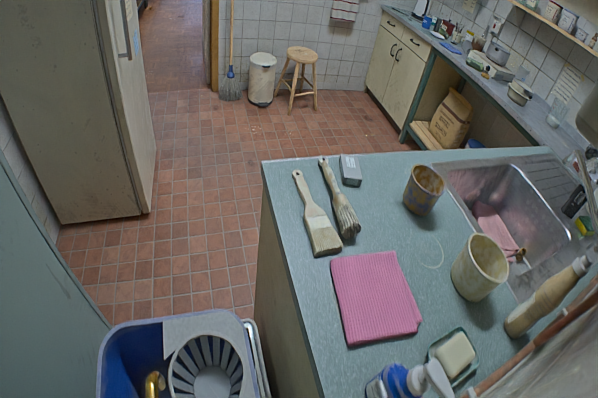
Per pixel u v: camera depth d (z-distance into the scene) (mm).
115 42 978
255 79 2396
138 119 1390
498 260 539
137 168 1357
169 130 2150
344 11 2391
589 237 778
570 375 178
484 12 1983
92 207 1401
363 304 497
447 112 2164
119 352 614
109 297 1248
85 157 1207
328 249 567
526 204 924
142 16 3879
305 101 2748
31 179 1144
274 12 2312
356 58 2843
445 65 2174
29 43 808
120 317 1202
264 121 2413
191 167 1929
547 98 1586
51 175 1187
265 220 726
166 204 1688
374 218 654
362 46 2768
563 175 1041
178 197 1739
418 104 2305
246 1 2181
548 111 1584
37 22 780
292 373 592
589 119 238
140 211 1554
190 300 1339
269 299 776
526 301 475
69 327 539
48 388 406
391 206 690
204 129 2219
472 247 580
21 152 1061
